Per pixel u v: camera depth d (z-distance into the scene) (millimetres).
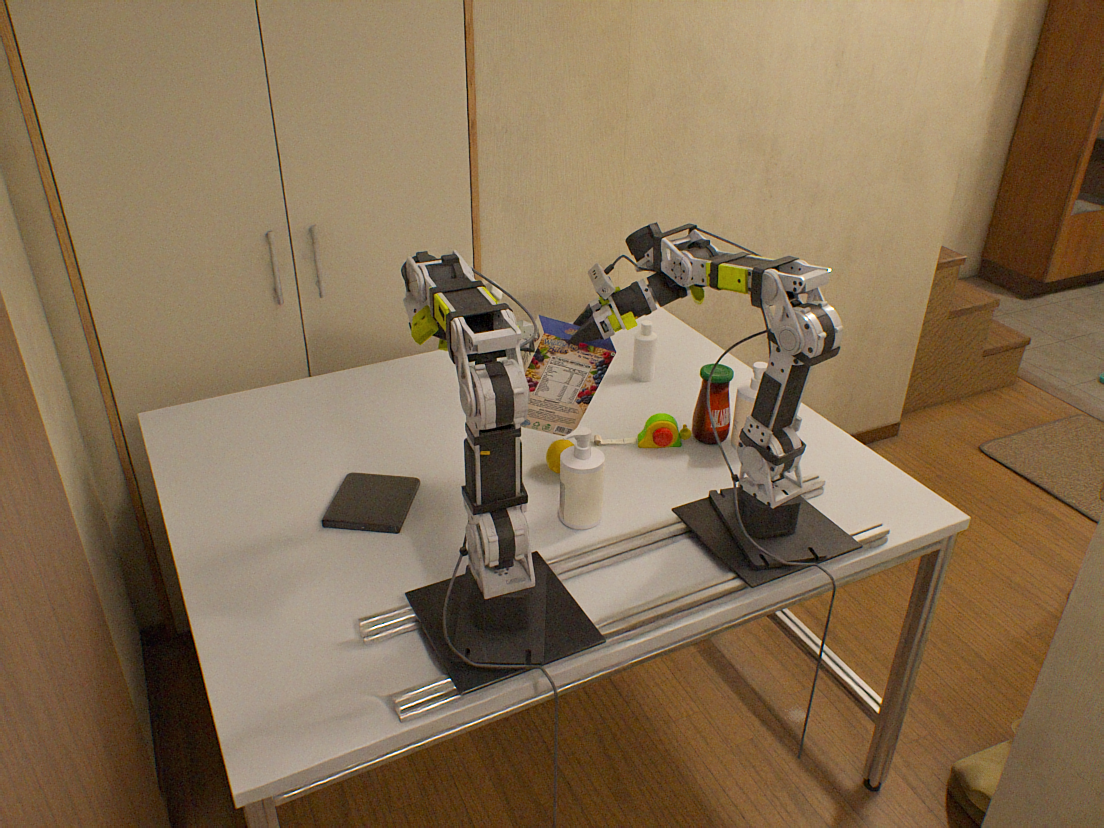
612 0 2120
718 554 1520
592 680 1404
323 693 1306
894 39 2504
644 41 2201
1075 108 3960
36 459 1050
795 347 1349
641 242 1581
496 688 1316
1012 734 2187
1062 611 2548
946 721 2218
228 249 2015
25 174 1791
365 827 1963
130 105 1807
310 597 1475
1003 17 3919
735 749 2142
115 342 2008
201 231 1974
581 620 1383
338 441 1870
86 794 890
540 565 1474
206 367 2120
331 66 1928
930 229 2905
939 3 2511
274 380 2205
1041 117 4111
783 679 2326
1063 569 2699
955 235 4424
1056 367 3781
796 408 1476
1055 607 2561
